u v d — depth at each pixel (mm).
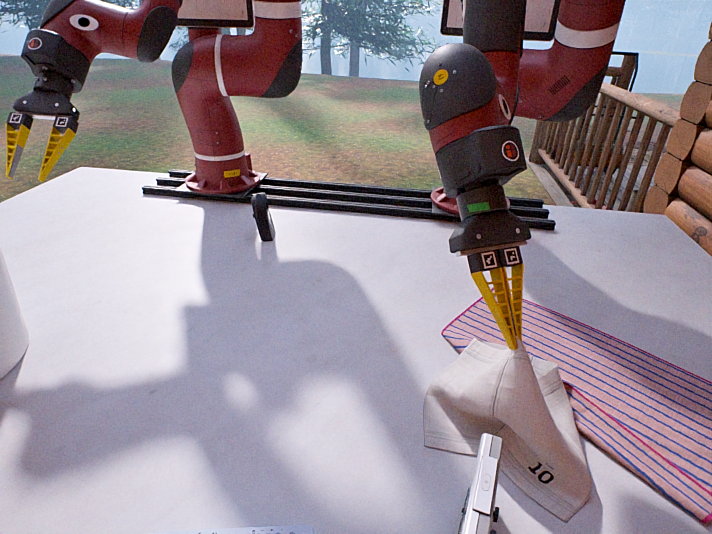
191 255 964
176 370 662
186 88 1063
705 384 665
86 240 1011
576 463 498
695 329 785
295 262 951
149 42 829
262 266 932
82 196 1236
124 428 569
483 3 627
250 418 589
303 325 764
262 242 1026
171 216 1137
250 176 1303
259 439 561
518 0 623
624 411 615
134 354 689
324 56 12547
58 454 533
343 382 651
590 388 652
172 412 594
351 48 15809
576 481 498
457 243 511
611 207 2740
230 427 575
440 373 640
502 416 518
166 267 918
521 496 504
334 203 1189
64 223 1084
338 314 794
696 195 1786
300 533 440
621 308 836
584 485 497
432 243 1047
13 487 494
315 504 489
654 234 1127
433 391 625
